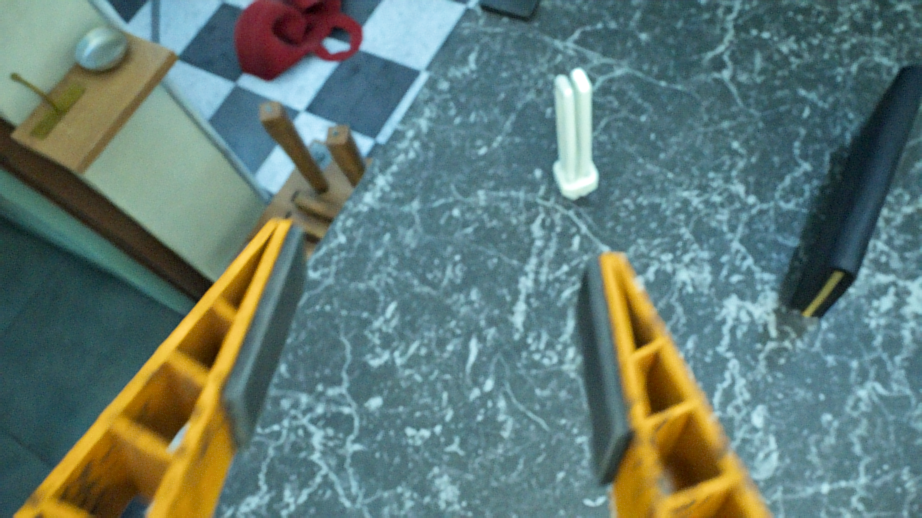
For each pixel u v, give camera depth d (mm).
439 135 707
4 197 1152
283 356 632
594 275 97
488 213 658
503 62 733
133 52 951
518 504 542
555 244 632
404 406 592
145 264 1362
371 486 568
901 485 502
